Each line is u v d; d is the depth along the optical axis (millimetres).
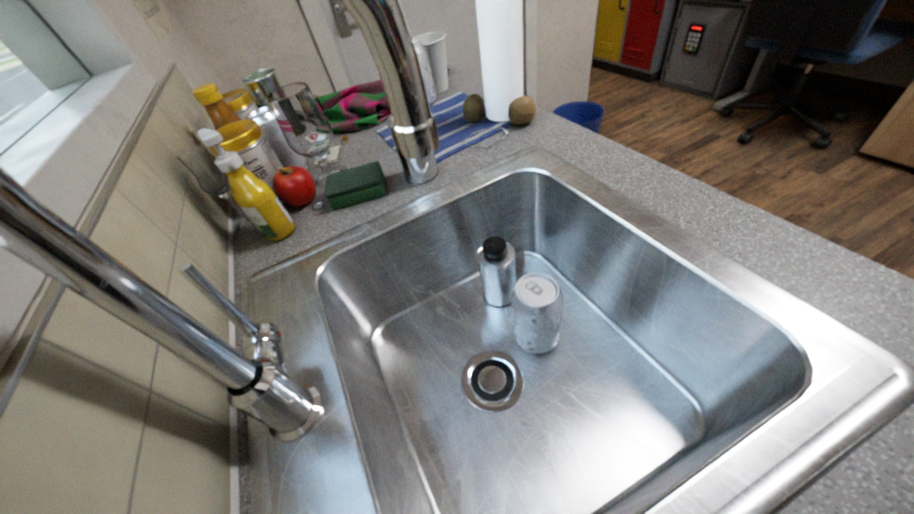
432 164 546
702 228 385
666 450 391
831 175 1576
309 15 1173
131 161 387
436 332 559
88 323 236
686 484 236
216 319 399
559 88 1827
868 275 312
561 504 377
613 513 310
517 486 396
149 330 197
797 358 283
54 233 154
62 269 159
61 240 156
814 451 233
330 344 375
